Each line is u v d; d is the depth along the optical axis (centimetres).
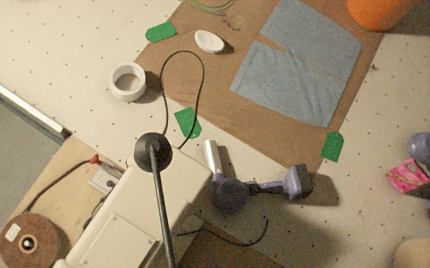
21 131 197.2
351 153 120.8
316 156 119.4
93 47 125.6
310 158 119.1
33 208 108.1
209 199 113.0
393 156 121.6
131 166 87.0
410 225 114.8
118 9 130.8
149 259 80.8
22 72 121.0
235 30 131.3
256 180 115.8
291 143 120.1
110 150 115.3
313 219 113.4
